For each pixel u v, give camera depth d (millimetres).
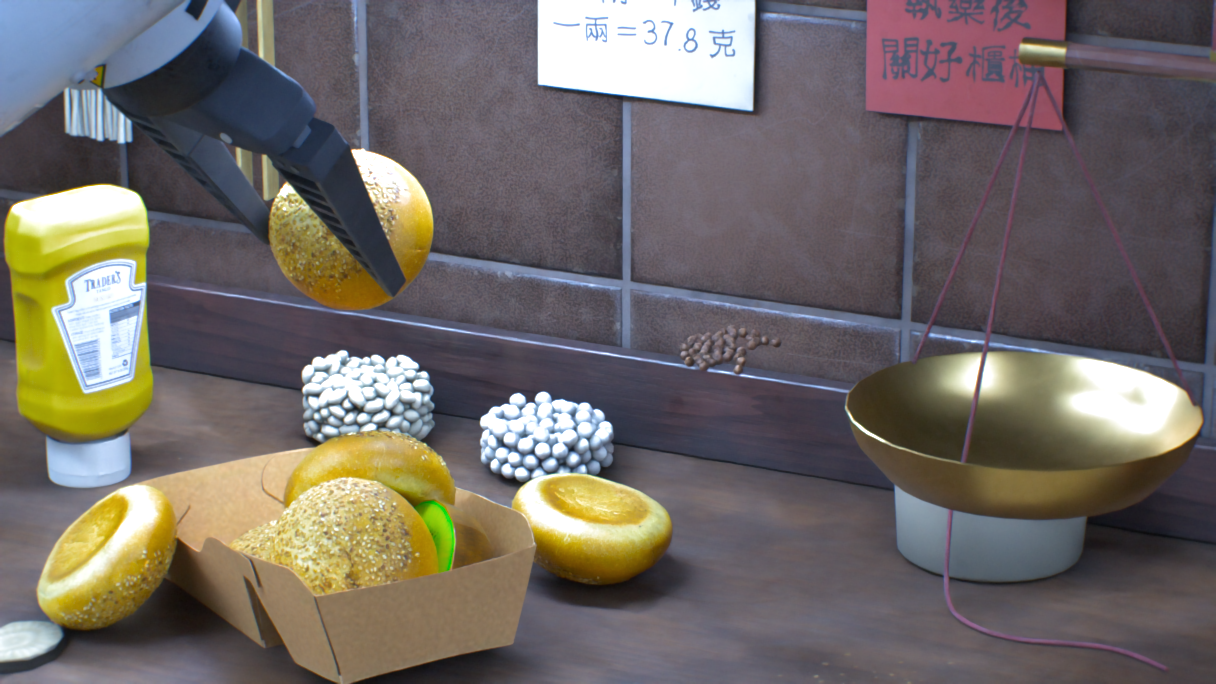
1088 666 1443
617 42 1656
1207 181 1545
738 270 1669
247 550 1485
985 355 1282
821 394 1649
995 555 1525
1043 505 1284
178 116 1370
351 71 1738
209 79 1342
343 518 1407
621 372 1697
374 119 1740
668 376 1685
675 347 1698
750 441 1675
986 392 1404
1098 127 1561
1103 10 1543
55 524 1603
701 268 1678
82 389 1628
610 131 1679
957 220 1607
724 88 1637
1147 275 1572
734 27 1625
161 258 1828
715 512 1619
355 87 1740
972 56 1573
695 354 1589
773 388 1660
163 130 1428
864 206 1628
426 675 1433
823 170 1632
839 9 1605
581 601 1512
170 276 1829
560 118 1690
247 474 1577
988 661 1448
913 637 1473
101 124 1768
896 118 1606
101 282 1621
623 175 1685
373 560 1401
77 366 1624
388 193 1464
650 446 1702
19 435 1724
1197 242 1556
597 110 1679
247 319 1793
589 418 1669
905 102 1596
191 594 1518
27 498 1636
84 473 1646
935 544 1535
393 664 1416
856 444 1648
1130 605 1508
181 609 1503
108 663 1445
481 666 1442
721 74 1635
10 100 1156
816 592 1523
